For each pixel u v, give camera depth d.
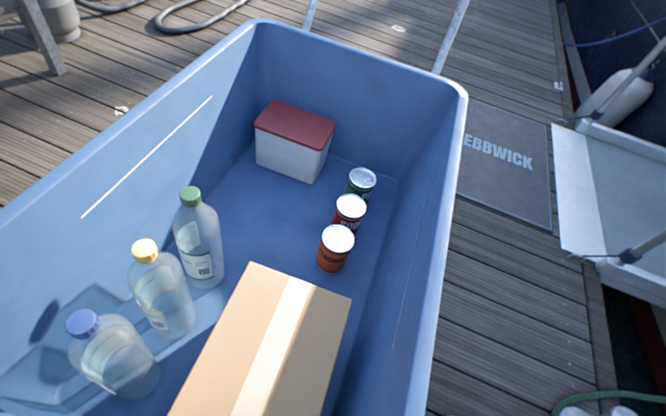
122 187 0.640
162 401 0.653
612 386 1.141
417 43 2.471
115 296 0.718
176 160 0.772
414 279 0.566
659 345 1.793
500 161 1.765
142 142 0.653
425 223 0.647
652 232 1.637
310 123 0.987
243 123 1.030
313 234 0.945
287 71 1.004
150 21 2.074
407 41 2.464
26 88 1.555
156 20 2.021
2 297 0.486
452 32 1.041
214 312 0.771
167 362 0.695
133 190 0.671
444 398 1.034
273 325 0.597
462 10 1.021
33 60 1.681
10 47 1.713
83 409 0.626
